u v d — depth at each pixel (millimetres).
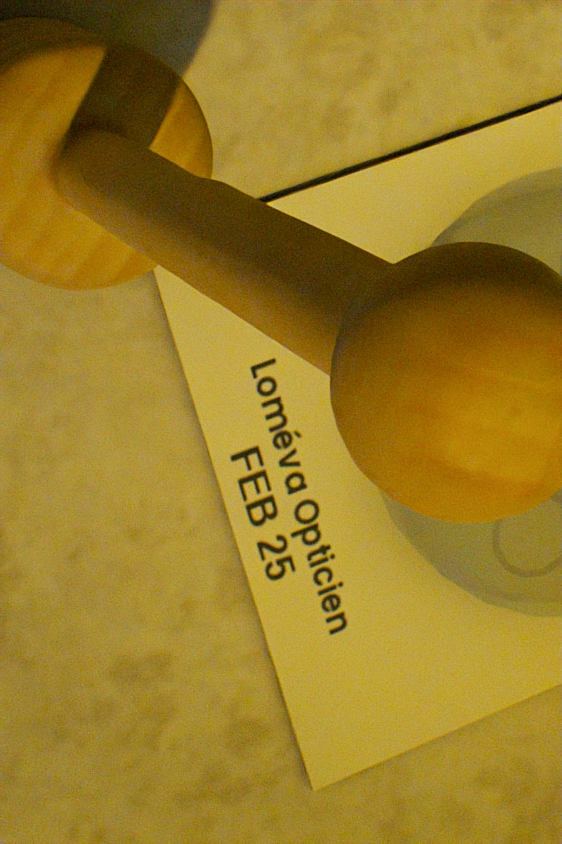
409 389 88
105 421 197
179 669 203
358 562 207
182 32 193
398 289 90
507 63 205
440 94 203
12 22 185
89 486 197
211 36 194
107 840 203
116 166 148
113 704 201
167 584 201
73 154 159
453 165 204
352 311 92
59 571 197
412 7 201
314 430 203
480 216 205
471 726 215
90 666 200
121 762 202
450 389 87
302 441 203
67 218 166
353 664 208
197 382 198
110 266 168
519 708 217
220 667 204
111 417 197
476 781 216
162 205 134
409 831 214
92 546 198
